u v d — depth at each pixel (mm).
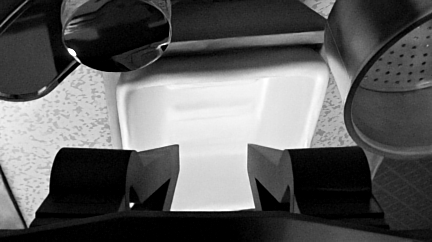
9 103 306
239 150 321
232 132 307
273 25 245
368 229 104
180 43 235
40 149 339
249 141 317
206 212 106
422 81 219
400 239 103
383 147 197
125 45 122
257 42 240
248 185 317
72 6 116
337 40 181
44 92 151
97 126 329
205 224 104
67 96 307
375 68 210
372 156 388
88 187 146
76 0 116
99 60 125
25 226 396
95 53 123
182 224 104
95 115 322
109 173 146
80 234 106
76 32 118
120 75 235
